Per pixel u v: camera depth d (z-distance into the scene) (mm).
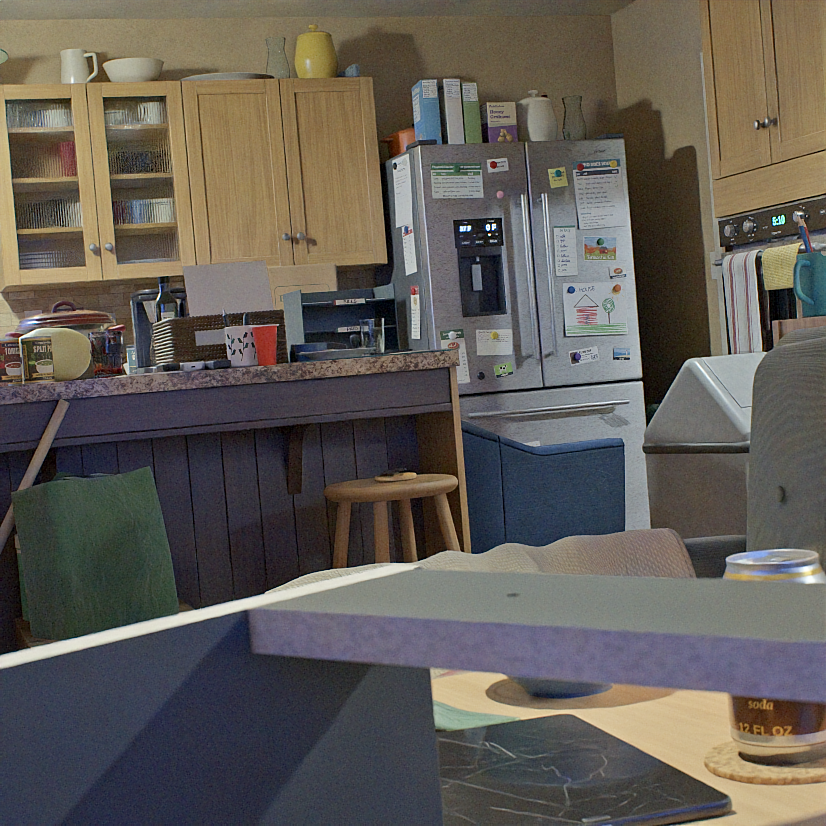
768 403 2041
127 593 3418
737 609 464
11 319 6361
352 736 585
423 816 615
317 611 526
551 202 6281
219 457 3971
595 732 1020
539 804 869
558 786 902
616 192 6369
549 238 6215
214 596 3970
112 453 3886
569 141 6305
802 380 1960
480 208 6185
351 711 585
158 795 513
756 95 4926
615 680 448
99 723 496
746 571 924
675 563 2135
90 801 492
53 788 481
